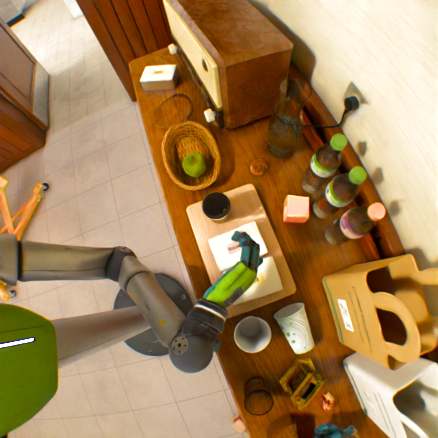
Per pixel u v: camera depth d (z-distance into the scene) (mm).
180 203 689
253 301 588
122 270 530
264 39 471
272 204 664
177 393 1333
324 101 624
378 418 398
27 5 3057
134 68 862
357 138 552
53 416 1318
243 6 517
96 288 1553
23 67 1705
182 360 331
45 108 1991
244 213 647
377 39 344
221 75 502
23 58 1723
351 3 349
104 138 1869
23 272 392
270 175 687
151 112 786
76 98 2052
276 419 514
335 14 407
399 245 507
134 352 1423
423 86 302
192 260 645
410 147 391
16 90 1560
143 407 1318
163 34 1430
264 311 594
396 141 423
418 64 290
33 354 396
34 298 1572
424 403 368
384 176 503
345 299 474
